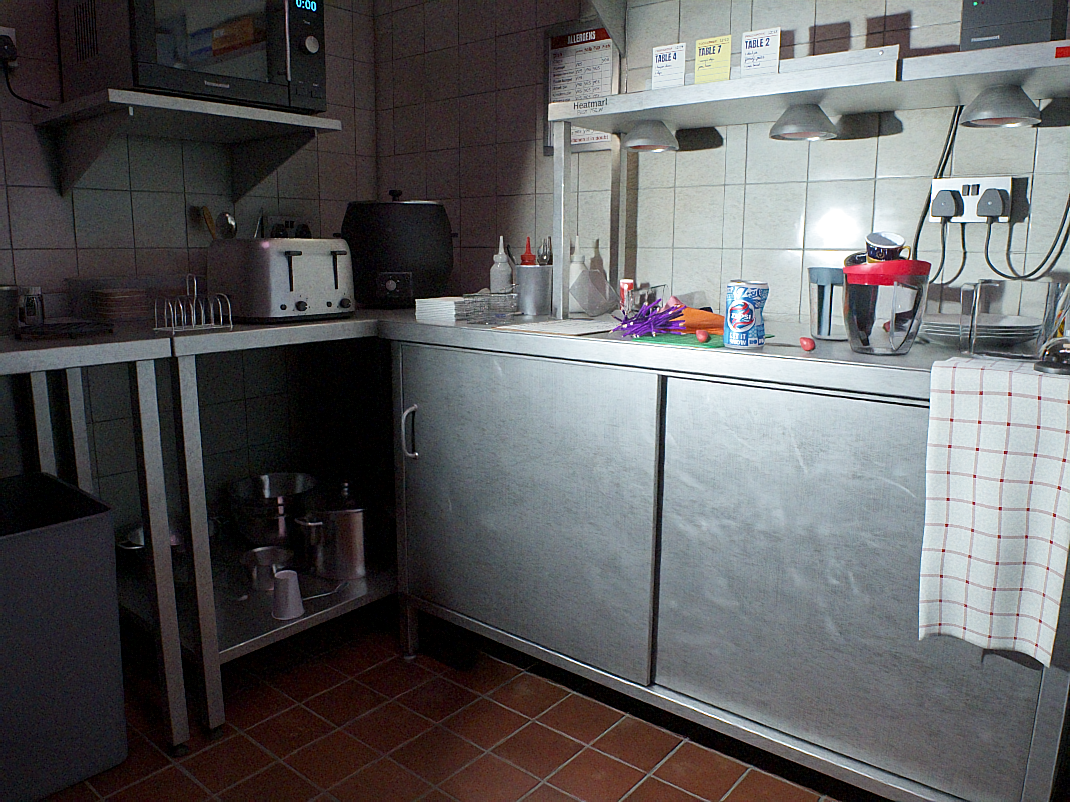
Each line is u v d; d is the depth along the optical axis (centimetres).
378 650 215.0
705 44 156.7
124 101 164.1
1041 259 153.4
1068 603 109.5
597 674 166.9
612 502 158.9
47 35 189.6
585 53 213.0
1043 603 109.3
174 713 165.3
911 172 166.4
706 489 147.4
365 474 267.7
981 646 114.5
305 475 245.2
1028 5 126.9
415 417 193.0
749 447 140.7
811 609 137.4
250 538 228.6
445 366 183.9
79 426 200.4
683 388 147.6
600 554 162.7
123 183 208.7
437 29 246.4
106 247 207.4
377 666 206.7
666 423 151.0
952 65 129.9
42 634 148.0
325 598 200.6
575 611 169.1
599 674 166.5
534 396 168.0
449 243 229.0
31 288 175.4
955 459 113.7
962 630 116.5
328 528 209.1
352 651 214.3
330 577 211.8
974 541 112.7
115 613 159.1
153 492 156.5
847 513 131.1
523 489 173.7
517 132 232.1
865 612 131.3
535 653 177.6
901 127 166.3
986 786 122.2
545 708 188.2
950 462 114.2
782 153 183.5
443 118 250.0
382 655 212.4
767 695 145.1
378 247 217.1
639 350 145.7
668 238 205.7
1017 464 108.2
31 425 194.2
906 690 128.6
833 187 177.3
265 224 239.9
